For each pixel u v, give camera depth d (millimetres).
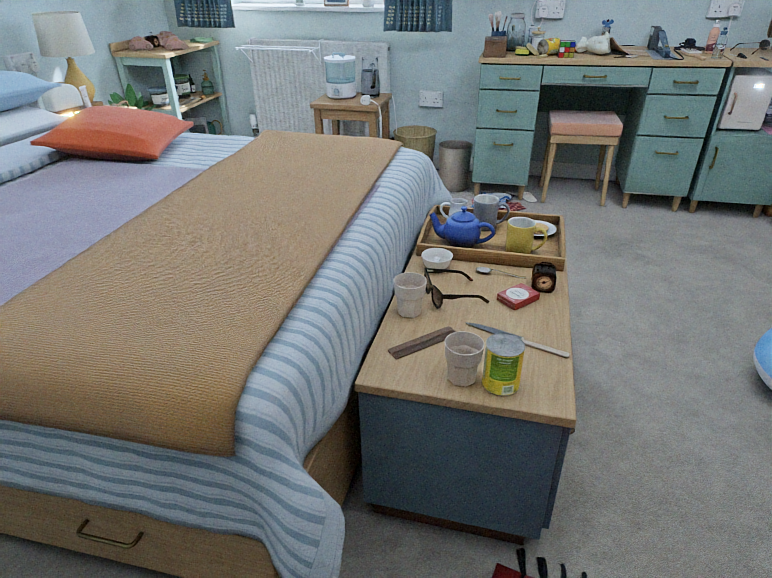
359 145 1967
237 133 3887
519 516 1238
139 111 2019
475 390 1120
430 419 1156
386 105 3324
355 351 1221
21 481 1116
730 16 2828
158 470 995
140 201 1564
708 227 2806
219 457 933
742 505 1408
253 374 913
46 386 919
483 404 1087
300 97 3536
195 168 1805
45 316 1031
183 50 3220
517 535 1302
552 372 1165
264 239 1300
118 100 2965
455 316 1350
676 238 2705
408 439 1203
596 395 1756
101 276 1160
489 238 1614
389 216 1512
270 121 3673
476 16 3137
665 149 2796
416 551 1306
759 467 1510
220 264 1197
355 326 1207
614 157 3335
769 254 2549
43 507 1186
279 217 1408
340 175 1675
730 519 1374
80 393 905
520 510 1227
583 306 2198
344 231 1381
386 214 1513
